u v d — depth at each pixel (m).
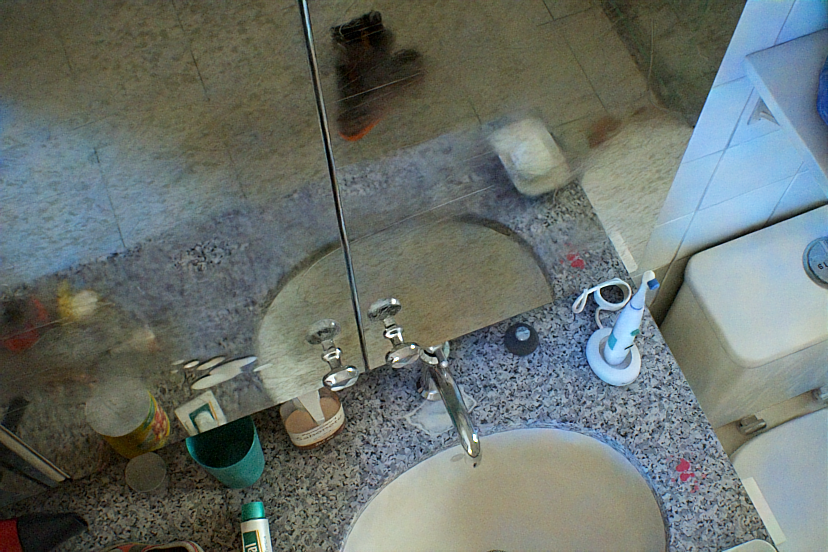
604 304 1.339
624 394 1.302
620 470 1.340
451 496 1.410
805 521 1.631
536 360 1.324
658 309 1.661
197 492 1.254
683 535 1.225
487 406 1.298
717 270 1.445
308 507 1.245
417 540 1.390
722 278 1.440
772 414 1.760
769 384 1.574
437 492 1.404
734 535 1.224
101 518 1.242
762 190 1.375
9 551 1.166
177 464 1.270
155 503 1.249
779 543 1.417
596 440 1.322
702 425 1.284
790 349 1.400
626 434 1.280
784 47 1.029
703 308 1.442
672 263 1.493
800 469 1.667
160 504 1.248
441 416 1.292
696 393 1.598
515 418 1.290
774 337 1.401
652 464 1.263
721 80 1.056
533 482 1.419
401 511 1.386
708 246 1.487
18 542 1.170
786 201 1.447
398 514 1.385
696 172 1.237
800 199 1.462
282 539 1.228
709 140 1.172
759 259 1.452
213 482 1.259
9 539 1.168
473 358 1.326
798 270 1.444
